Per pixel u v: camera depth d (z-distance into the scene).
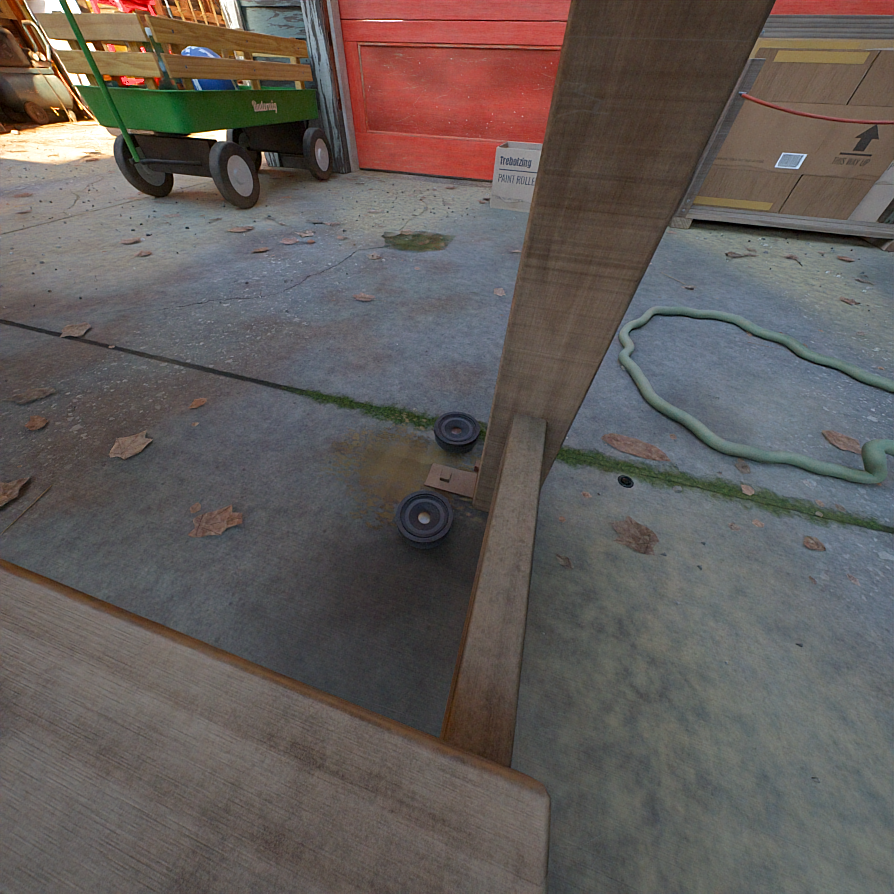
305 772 0.112
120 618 0.142
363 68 1.587
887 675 0.307
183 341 0.651
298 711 0.123
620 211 0.160
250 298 0.783
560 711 0.283
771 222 1.199
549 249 0.180
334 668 0.299
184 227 1.122
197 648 0.136
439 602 0.339
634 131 0.139
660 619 0.334
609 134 0.142
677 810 0.246
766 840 0.237
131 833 0.102
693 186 1.186
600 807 0.246
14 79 2.687
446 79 1.533
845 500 0.439
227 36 1.109
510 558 0.190
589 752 0.266
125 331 0.670
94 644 0.135
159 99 1.015
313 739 0.118
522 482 0.226
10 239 0.999
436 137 1.689
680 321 0.767
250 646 0.308
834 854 0.234
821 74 1.050
